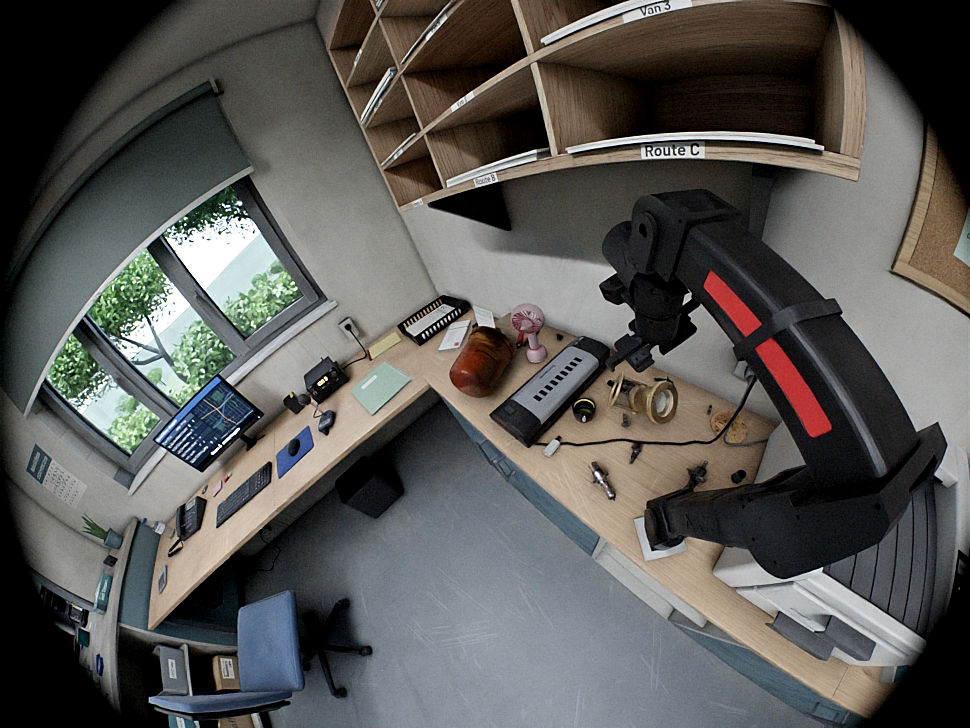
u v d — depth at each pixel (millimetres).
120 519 594
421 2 161
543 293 837
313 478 818
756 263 107
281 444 1020
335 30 212
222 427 883
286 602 712
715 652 449
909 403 147
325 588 1125
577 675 650
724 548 324
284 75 527
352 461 1693
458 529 1250
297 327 1125
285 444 1009
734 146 105
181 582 547
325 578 1171
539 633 811
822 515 64
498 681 695
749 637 208
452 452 1623
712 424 487
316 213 961
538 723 538
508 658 760
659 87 231
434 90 285
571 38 115
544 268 752
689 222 133
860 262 164
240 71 398
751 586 229
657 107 258
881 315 163
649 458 497
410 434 1839
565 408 638
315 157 827
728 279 120
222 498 868
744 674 367
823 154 62
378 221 1171
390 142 464
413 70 245
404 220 1237
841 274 198
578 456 556
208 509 838
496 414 622
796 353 86
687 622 510
